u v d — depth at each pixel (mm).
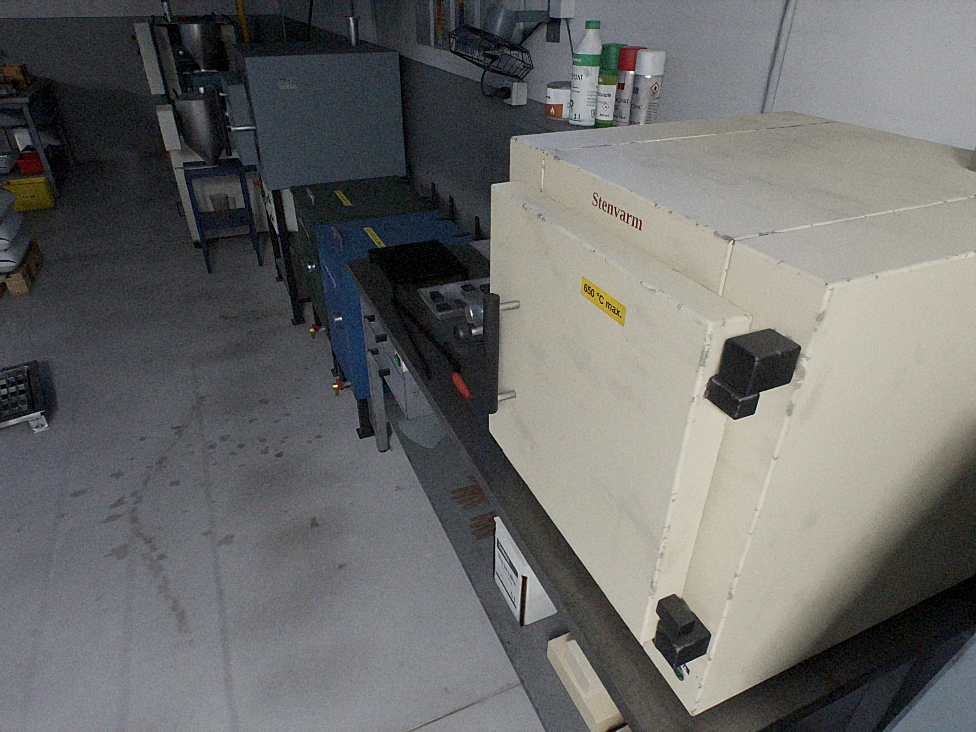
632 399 691
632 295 650
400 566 2140
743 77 1299
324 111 3128
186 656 1853
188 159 4292
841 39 1090
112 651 1866
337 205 2924
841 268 531
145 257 4469
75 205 5466
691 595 774
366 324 2089
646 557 734
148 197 5674
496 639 1906
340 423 2823
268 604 2008
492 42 1841
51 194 5490
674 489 655
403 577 2101
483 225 2749
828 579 792
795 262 542
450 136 2890
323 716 1705
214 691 1763
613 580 823
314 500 2408
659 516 690
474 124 2611
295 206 3180
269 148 3108
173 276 4190
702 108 1422
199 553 2184
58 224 5048
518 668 1614
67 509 2360
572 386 816
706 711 871
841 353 555
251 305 3828
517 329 941
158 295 3940
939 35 949
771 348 535
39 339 3457
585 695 1485
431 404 1538
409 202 2969
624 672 919
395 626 1943
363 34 3883
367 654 1862
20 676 1798
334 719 1699
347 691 1765
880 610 929
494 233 946
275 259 4063
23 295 3929
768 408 592
